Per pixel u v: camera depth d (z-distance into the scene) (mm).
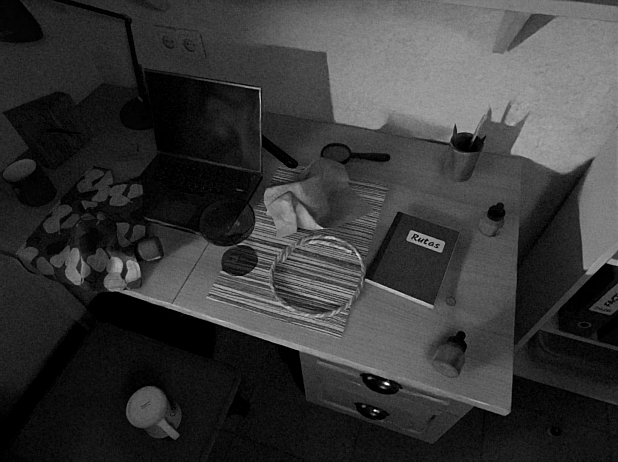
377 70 1025
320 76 1093
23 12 883
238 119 975
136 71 1162
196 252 920
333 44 1010
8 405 1343
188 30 1110
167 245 936
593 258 874
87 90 1344
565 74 882
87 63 1318
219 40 1111
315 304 824
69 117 1104
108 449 925
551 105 945
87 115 1264
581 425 1336
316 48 1034
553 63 874
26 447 934
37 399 1444
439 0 623
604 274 935
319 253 901
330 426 1367
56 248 939
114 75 1350
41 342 1413
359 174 1052
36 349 1399
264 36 1056
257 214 979
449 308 809
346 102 1130
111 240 908
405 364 744
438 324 789
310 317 807
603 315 993
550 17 810
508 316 793
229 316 819
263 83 1174
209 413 969
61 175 1099
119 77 1349
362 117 1151
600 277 950
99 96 1327
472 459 1288
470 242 906
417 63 976
